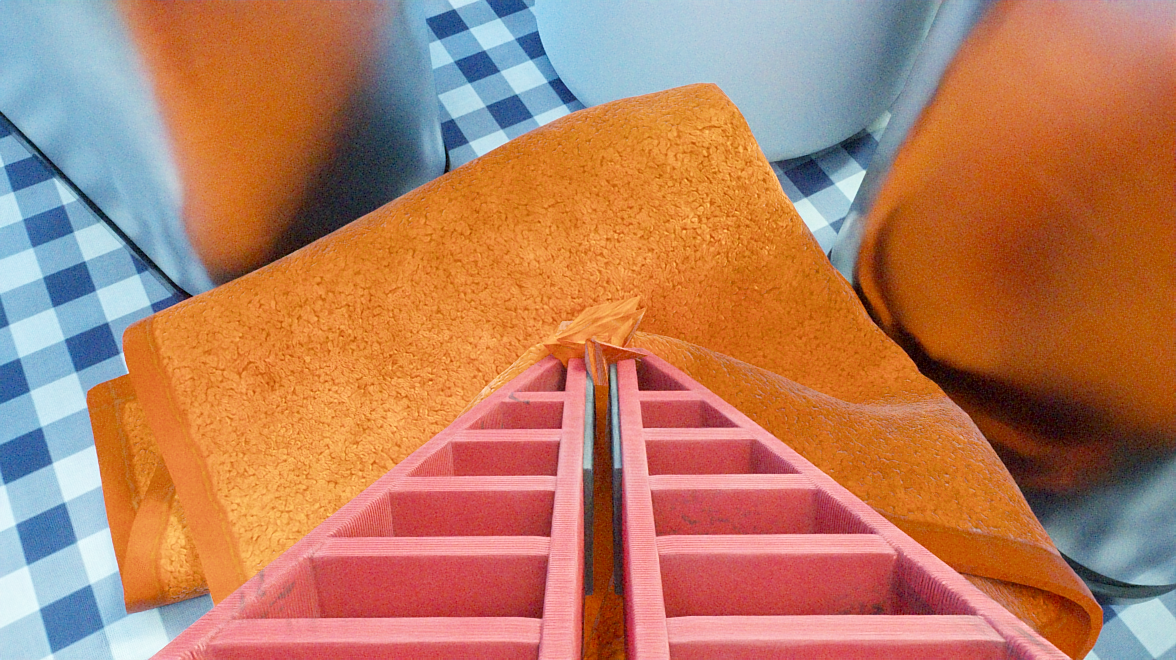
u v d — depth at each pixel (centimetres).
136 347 20.7
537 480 10.3
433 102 23.4
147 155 18.3
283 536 19.5
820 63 23.2
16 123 25.5
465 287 20.4
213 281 22.1
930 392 20.2
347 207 22.9
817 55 22.9
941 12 17.2
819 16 21.8
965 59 16.3
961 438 18.0
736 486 10.1
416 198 21.1
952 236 18.6
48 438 22.5
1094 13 13.8
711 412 12.5
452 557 8.8
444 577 8.9
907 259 20.1
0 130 27.4
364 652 7.5
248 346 20.5
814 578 8.9
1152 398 16.1
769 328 21.3
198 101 17.5
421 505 10.2
